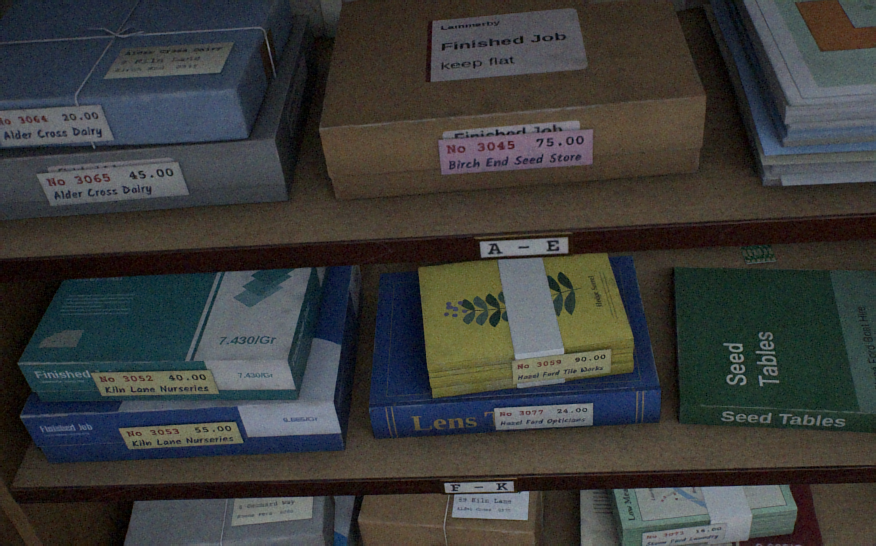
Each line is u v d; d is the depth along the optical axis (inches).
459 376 38.89
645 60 32.14
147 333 39.18
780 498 46.09
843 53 30.31
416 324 42.99
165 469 40.93
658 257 47.53
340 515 50.39
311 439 40.21
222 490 40.24
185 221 33.14
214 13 34.64
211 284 41.00
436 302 41.03
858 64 29.76
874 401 38.19
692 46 38.20
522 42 33.89
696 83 30.77
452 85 32.25
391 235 31.39
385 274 45.71
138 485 40.42
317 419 39.28
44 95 31.47
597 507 49.14
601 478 38.52
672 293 45.56
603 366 39.04
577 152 31.51
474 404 39.39
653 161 31.83
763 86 31.81
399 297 44.42
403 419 39.91
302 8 41.37
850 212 29.85
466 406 39.45
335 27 41.69
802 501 48.13
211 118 31.17
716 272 44.60
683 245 30.71
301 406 38.80
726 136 33.49
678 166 31.94
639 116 30.67
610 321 39.10
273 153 32.04
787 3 33.03
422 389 40.09
